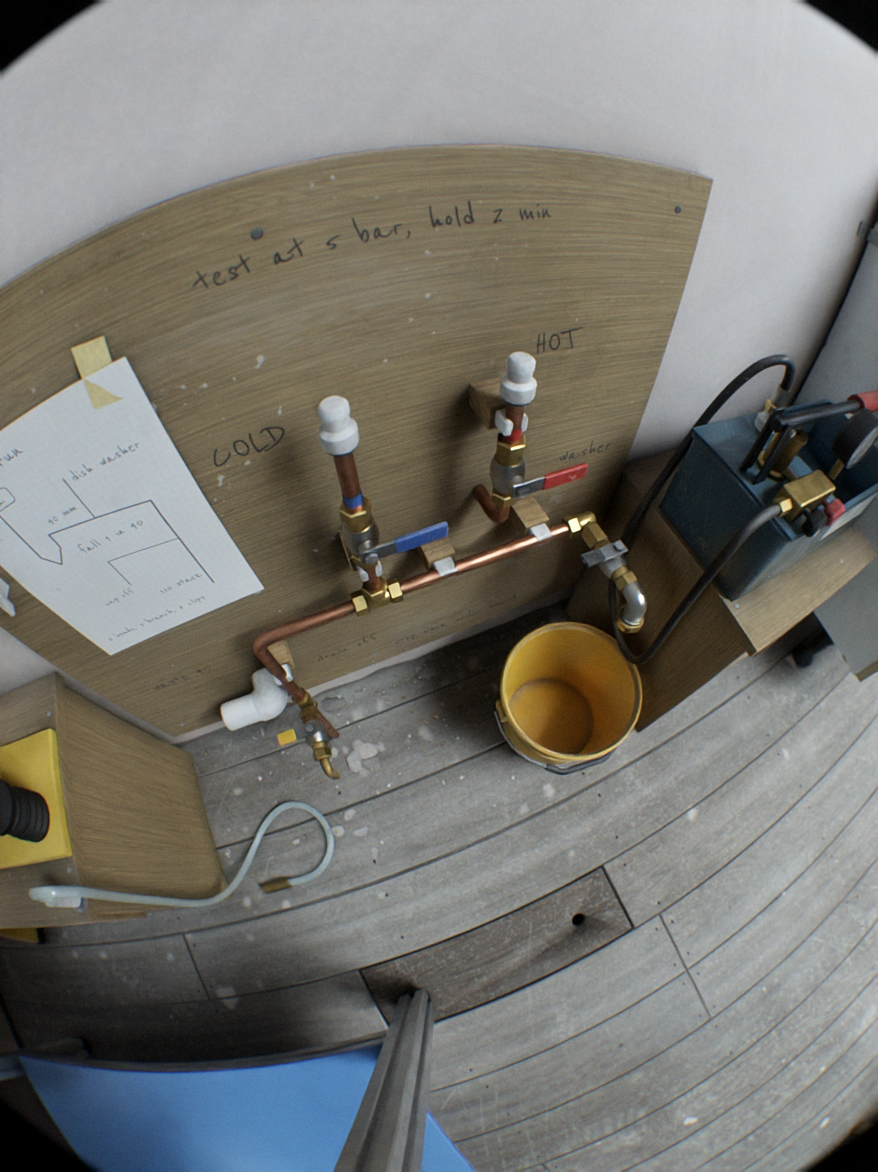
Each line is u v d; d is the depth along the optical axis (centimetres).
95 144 11.6
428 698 84.7
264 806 73.3
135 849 45.3
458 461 45.4
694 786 74.8
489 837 71.9
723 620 50.9
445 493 48.6
